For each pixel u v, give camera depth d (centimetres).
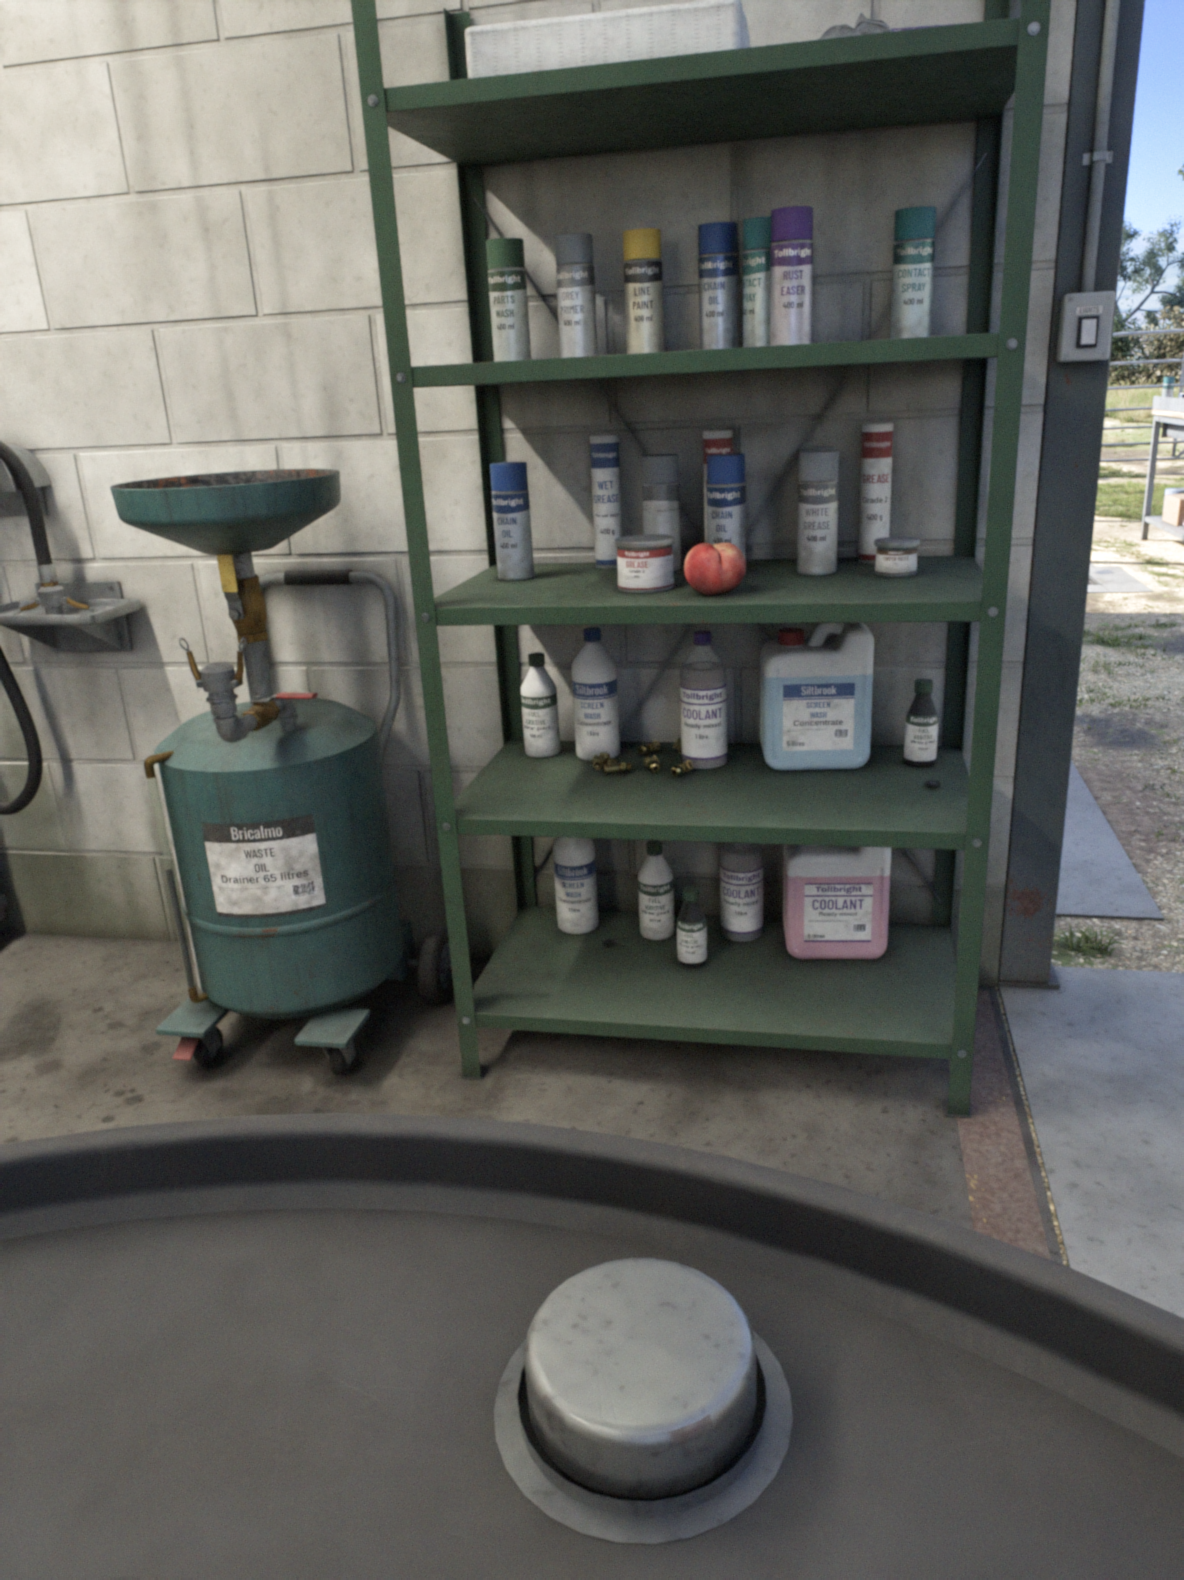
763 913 237.1
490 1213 27.8
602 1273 23.5
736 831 183.3
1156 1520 19.7
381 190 160.4
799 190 190.2
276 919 201.8
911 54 142.6
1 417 233.2
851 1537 19.7
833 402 200.5
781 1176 25.9
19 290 223.1
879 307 193.8
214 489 177.6
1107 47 173.4
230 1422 22.5
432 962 228.4
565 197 197.7
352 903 207.9
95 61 205.9
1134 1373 21.6
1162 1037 211.9
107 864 266.6
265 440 223.9
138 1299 25.7
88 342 223.9
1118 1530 19.6
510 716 232.3
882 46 143.0
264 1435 22.2
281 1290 25.8
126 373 224.6
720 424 205.8
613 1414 20.3
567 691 229.0
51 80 208.3
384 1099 205.5
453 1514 20.4
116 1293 25.9
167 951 265.5
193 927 209.6
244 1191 28.6
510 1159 27.8
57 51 206.3
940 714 215.5
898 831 177.9
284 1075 214.4
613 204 196.6
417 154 200.1
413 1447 21.8
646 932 228.8
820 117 174.2
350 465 221.9
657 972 216.4
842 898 212.3
